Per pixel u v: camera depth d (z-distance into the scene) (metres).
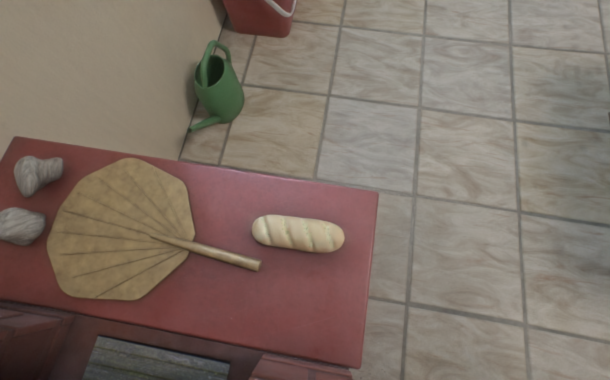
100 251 0.457
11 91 0.523
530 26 1.270
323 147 1.119
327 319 0.425
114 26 0.721
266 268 0.450
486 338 0.905
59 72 0.602
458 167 1.080
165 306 0.436
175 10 0.955
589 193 1.037
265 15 1.171
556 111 1.140
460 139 1.114
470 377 0.875
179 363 0.410
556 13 1.287
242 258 0.439
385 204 1.045
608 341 0.900
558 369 0.877
